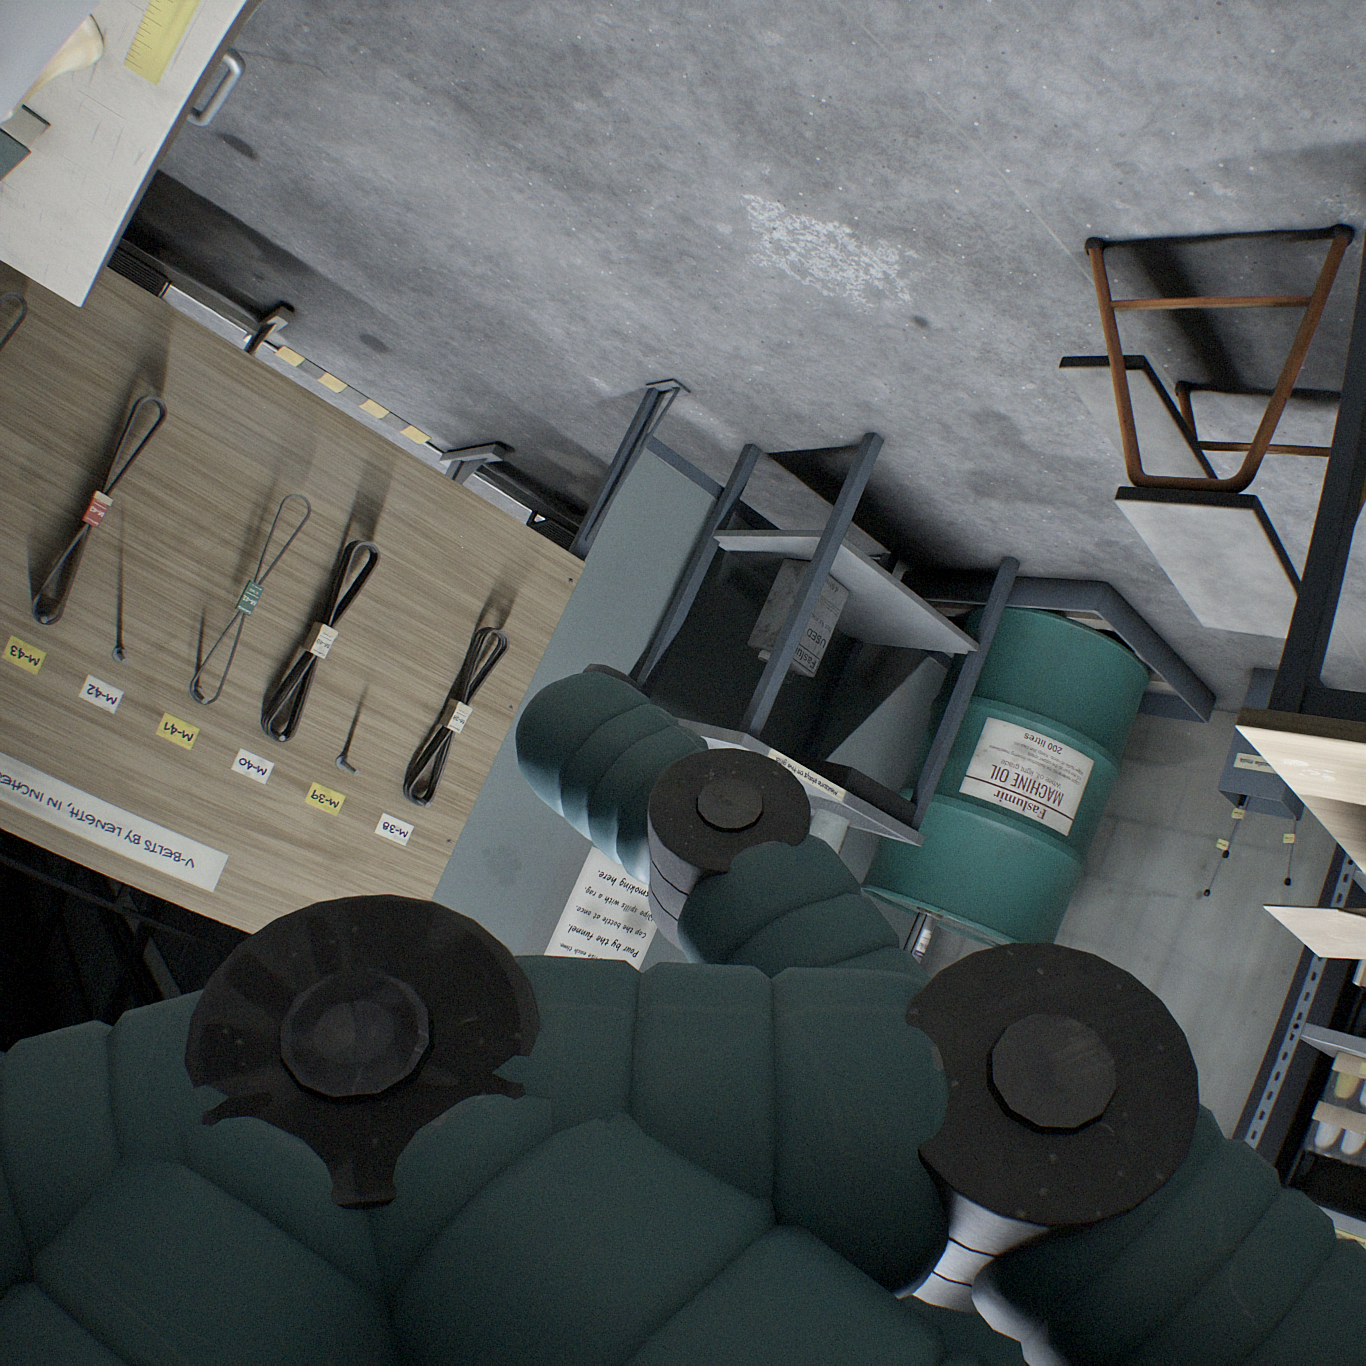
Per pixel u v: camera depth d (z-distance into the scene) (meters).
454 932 0.056
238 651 2.282
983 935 3.209
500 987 0.054
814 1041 0.053
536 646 2.705
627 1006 0.055
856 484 2.567
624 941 2.961
